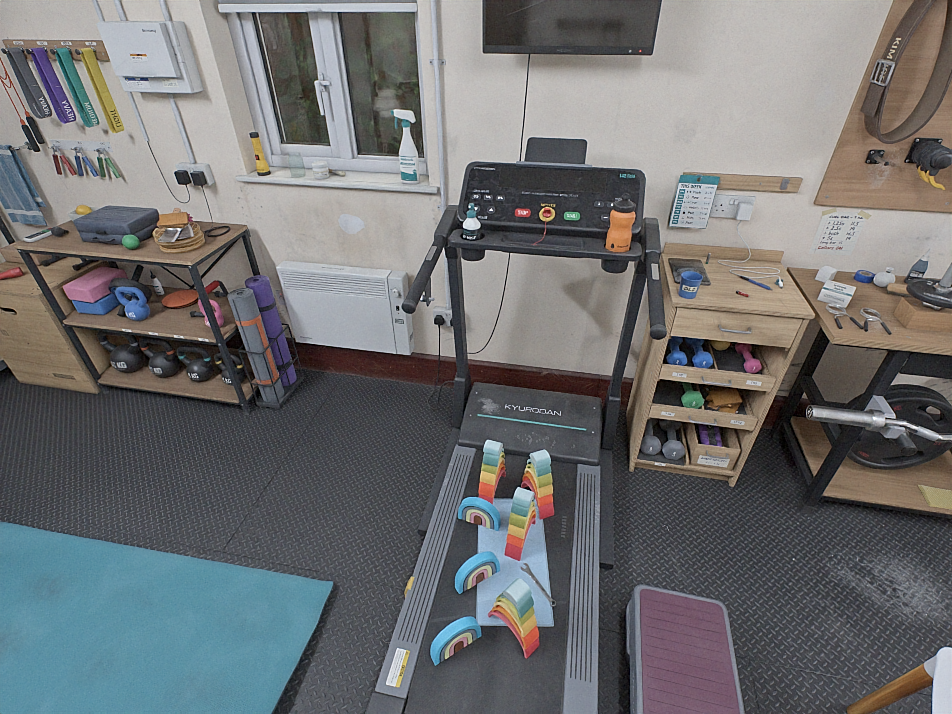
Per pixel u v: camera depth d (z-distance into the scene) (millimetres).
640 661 1411
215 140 2180
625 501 2092
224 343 2294
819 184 1802
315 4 1855
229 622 1693
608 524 1949
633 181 1647
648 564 1861
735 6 1562
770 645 1627
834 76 1613
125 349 2609
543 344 2452
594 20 1551
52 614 1720
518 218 1664
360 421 2496
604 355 2416
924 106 1544
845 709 1481
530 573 1677
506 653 1482
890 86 1585
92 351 2626
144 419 2519
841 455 1835
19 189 2462
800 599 1750
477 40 1759
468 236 1622
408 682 1418
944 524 1991
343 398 2639
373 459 2291
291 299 2483
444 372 2648
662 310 1350
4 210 2659
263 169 2213
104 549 1920
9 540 1954
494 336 2484
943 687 1120
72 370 2603
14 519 2041
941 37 1493
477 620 1558
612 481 2123
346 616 1713
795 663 1583
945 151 1563
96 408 2589
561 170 1694
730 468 2112
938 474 2039
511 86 1821
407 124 1985
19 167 2411
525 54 1754
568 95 1800
